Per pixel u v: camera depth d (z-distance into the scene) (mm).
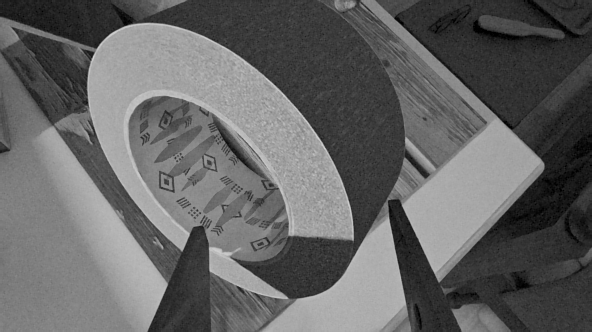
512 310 879
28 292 354
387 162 139
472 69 1022
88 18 188
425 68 498
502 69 1035
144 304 363
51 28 182
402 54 502
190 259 147
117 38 128
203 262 161
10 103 416
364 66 132
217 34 110
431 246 418
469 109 484
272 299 375
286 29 121
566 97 1480
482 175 457
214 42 108
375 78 135
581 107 1473
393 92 142
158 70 125
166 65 122
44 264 364
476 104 492
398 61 497
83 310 354
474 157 464
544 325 821
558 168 902
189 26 112
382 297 392
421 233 422
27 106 417
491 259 749
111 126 162
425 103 479
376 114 131
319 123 110
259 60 108
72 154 405
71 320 350
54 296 355
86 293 360
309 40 122
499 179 458
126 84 139
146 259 377
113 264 372
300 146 113
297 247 141
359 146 121
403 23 1050
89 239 377
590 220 533
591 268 682
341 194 116
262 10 125
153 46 121
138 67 130
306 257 143
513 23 1055
